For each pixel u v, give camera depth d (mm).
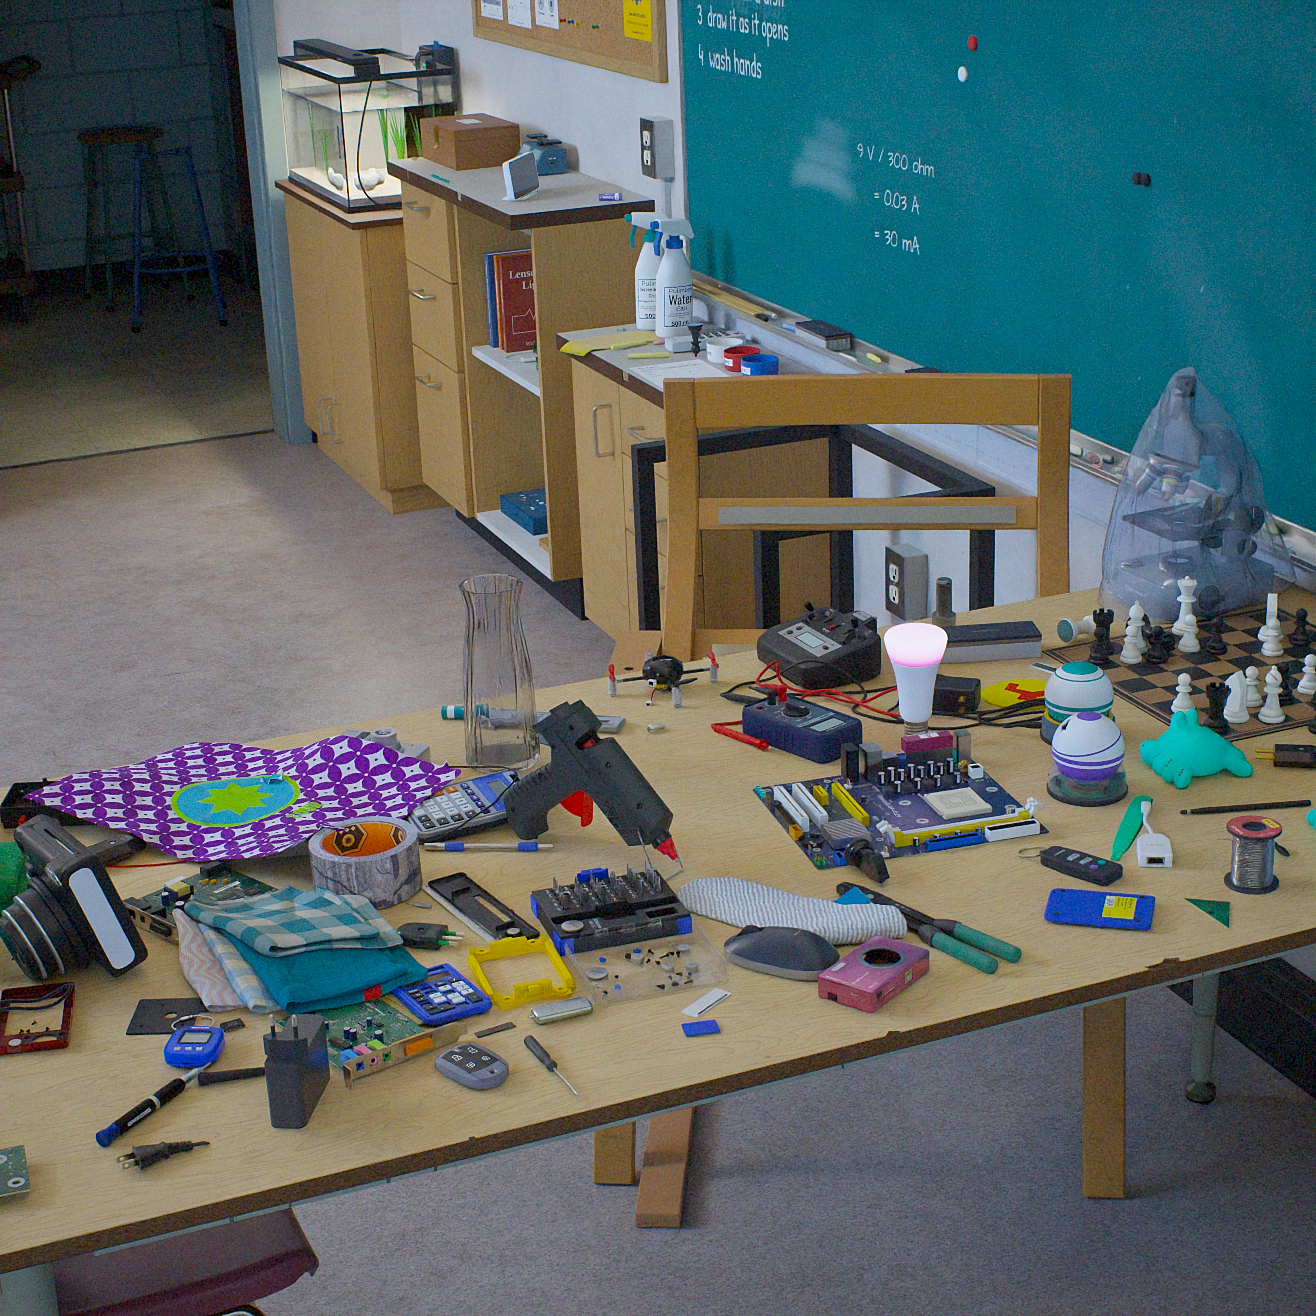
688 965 2099
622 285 4976
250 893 2277
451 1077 1939
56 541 5901
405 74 5769
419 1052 1981
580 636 5094
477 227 5360
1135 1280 2858
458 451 5568
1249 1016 3348
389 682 4877
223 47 8508
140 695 4863
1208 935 2129
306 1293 2900
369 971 2093
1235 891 2209
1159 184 3214
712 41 4506
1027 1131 3182
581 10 5112
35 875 2166
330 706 4762
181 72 8782
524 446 5572
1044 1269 2887
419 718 2701
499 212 4894
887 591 4134
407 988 2078
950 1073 3332
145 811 2447
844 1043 1975
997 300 3674
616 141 5090
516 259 5309
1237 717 2584
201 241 9009
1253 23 2961
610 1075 1941
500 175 5331
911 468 3838
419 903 2245
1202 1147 3127
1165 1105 3229
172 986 2115
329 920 2168
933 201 3810
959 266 3767
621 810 2273
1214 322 3150
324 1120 1892
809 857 2312
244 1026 2039
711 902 2223
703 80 4576
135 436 6840
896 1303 2835
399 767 2511
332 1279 2926
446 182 5257
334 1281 2922
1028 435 3584
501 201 4996
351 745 2537
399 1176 1917
